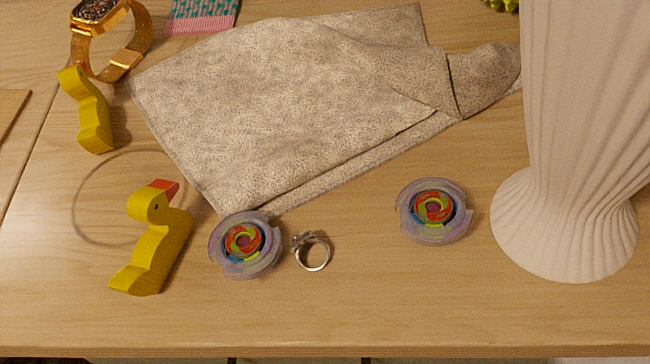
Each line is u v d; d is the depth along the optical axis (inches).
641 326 12.02
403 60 15.81
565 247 12.34
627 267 12.81
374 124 15.47
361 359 17.10
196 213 15.43
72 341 13.76
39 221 16.08
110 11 17.34
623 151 8.97
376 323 12.90
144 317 13.85
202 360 18.80
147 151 17.03
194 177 15.92
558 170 10.49
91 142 16.12
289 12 19.88
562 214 11.86
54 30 22.68
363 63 16.11
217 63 18.55
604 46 7.13
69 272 14.93
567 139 9.44
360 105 16.54
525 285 12.91
